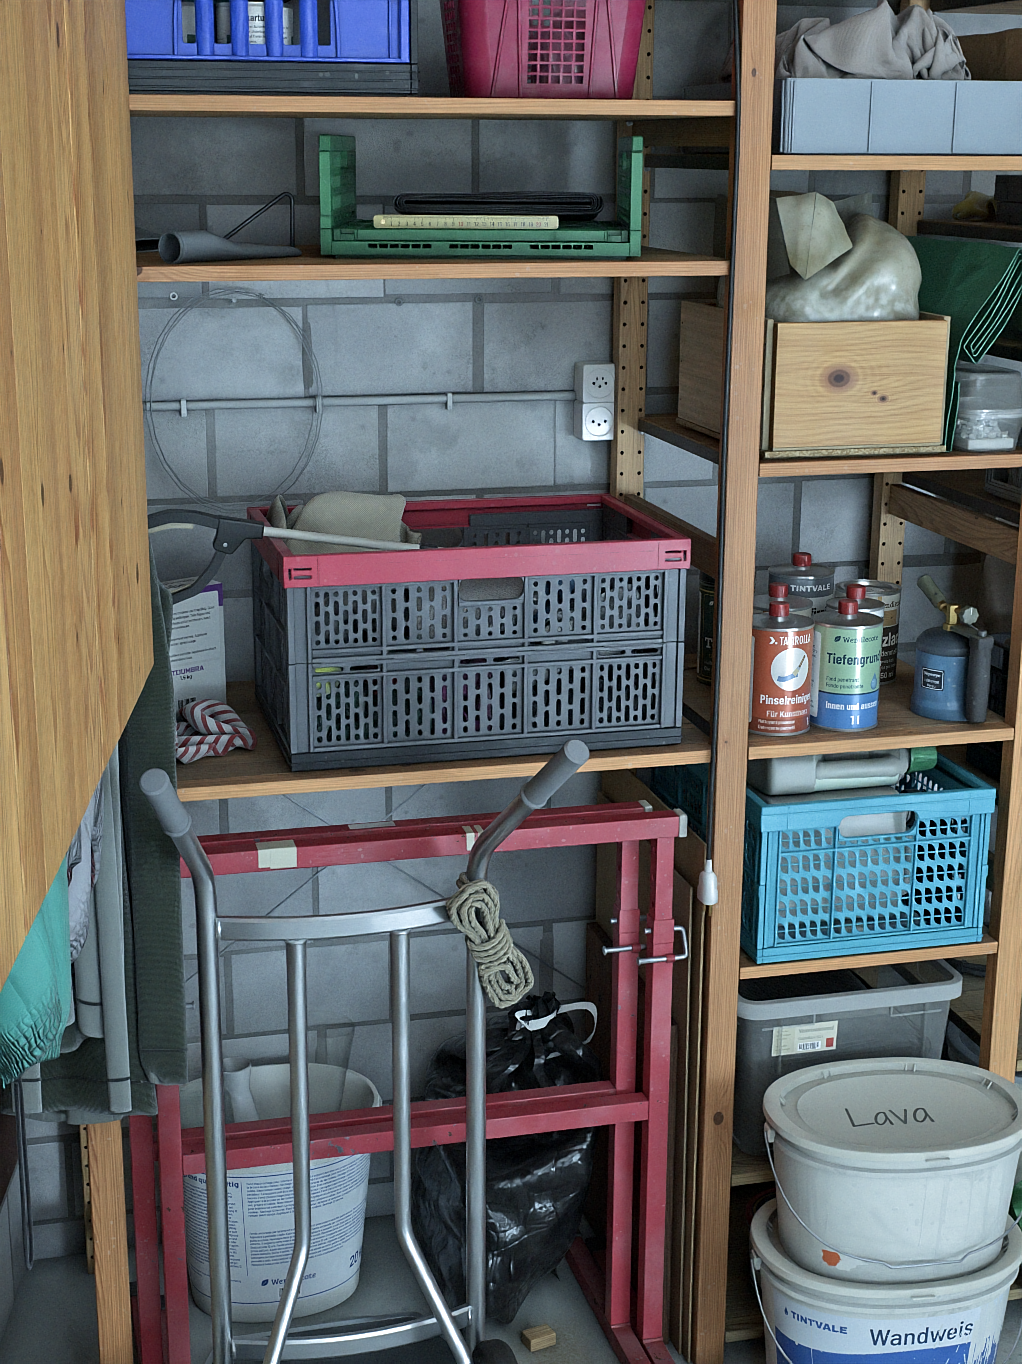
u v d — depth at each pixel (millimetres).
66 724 1638
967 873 2782
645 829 2676
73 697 1675
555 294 2961
